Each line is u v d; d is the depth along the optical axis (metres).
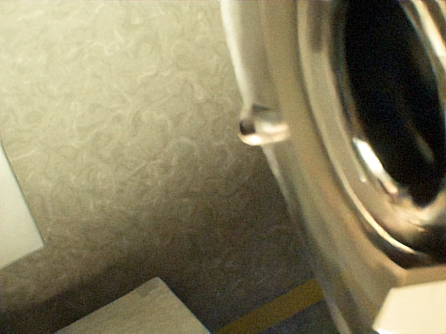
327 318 1.598
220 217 1.459
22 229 1.272
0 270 1.346
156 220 1.418
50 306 1.393
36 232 1.281
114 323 1.273
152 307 1.278
